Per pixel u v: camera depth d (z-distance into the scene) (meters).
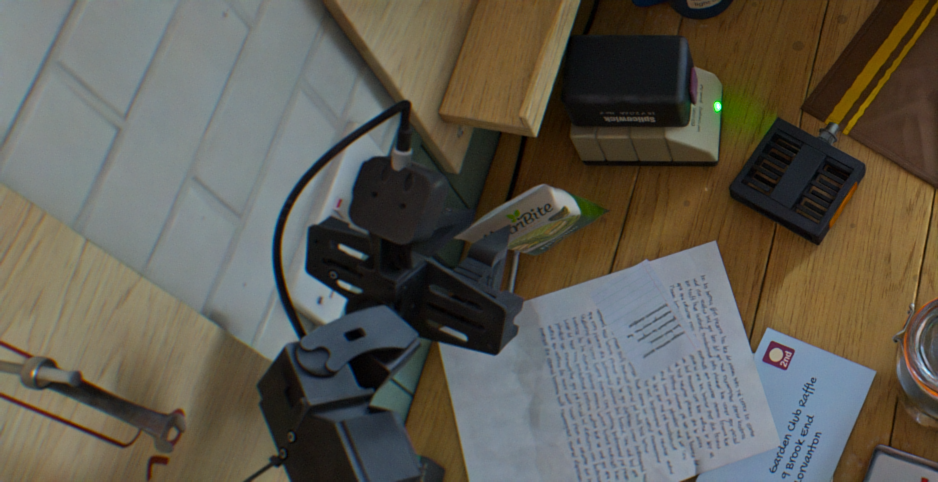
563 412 1.207
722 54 1.364
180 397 0.820
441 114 1.137
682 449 1.191
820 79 1.352
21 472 0.686
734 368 1.221
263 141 0.891
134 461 0.783
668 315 1.245
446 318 0.873
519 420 1.204
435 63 1.115
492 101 1.141
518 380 1.219
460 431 1.200
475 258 0.895
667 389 1.216
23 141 0.666
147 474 0.798
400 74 1.051
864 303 1.253
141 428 0.730
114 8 0.717
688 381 1.219
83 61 0.700
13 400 0.670
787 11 1.386
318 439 0.741
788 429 1.197
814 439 1.193
